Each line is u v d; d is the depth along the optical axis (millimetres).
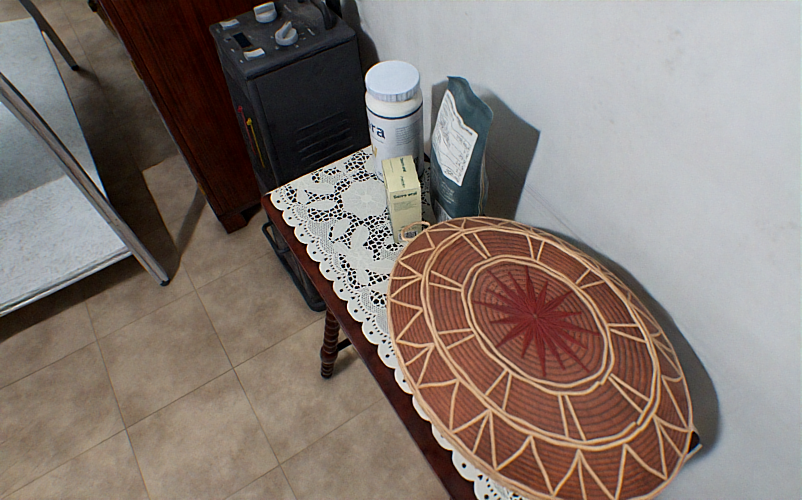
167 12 1090
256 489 1210
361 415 1304
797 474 599
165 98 1223
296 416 1309
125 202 1755
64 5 2534
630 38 506
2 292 1287
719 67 441
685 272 597
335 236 814
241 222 1647
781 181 442
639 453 478
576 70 592
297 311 1485
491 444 498
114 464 1251
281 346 1423
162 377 1382
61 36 2377
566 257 590
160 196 1765
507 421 487
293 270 1506
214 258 1605
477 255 592
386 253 791
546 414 486
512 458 489
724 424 663
